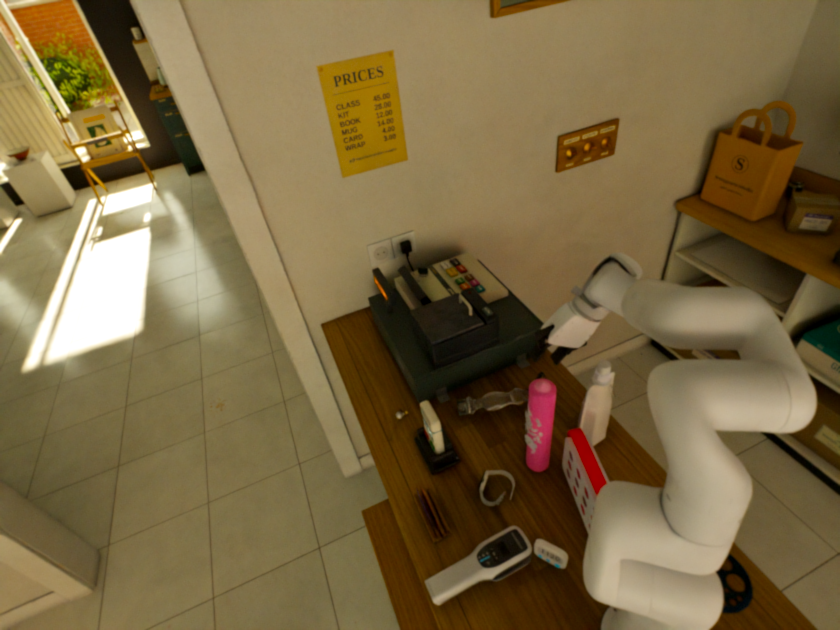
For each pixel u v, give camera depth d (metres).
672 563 0.562
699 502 0.518
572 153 1.580
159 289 3.646
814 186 1.858
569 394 1.237
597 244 1.939
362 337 1.520
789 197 1.852
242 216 1.271
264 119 1.172
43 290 3.873
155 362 2.973
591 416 1.043
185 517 2.111
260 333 3.061
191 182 5.349
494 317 1.207
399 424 1.233
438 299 1.384
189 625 1.764
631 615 0.694
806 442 1.865
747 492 0.507
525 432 1.164
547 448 1.023
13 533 1.604
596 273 0.881
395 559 1.160
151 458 2.392
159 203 4.989
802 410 0.502
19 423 2.710
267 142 1.205
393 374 1.375
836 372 1.648
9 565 1.651
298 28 1.090
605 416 1.053
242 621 1.750
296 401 2.562
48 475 2.394
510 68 1.351
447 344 1.190
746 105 1.818
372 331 1.536
